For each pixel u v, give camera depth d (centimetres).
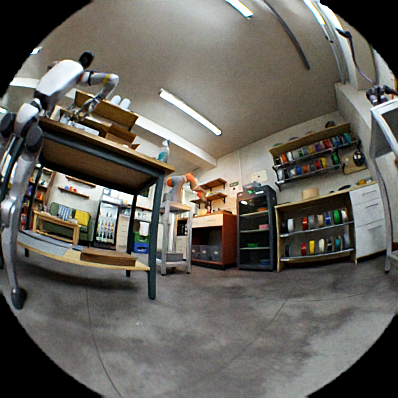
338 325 17.2
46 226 145.6
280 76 120.1
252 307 59.9
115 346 18.6
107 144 64.6
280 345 22.6
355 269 61.0
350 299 28.4
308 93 130.2
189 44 92.3
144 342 26.2
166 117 207.7
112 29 45.1
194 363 19.3
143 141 264.0
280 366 12.3
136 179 110.2
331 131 135.5
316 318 30.2
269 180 219.4
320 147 149.0
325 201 134.7
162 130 227.0
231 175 282.5
